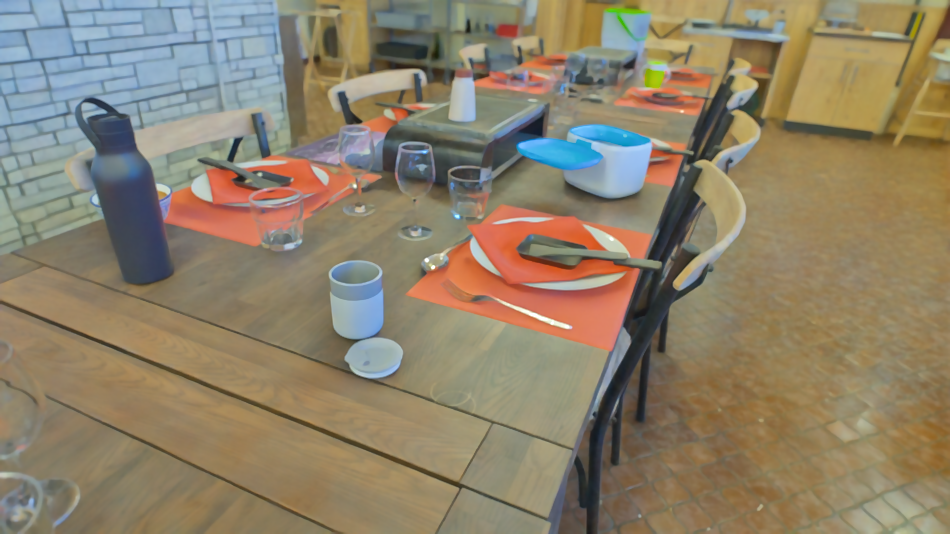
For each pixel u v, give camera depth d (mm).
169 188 954
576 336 737
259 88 3021
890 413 1787
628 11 3000
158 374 632
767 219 3206
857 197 3623
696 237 2933
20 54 1966
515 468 538
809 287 2510
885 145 4877
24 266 827
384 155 1223
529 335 735
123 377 625
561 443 569
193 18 2581
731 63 2754
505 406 613
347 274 718
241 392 613
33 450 528
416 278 853
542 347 713
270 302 774
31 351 657
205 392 610
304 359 669
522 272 844
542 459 549
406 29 6231
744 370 1947
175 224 978
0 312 722
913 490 1515
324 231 984
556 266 877
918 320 2302
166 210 936
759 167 4105
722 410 1760
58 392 599
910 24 4841
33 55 2005
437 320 755
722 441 1641
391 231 998
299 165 1214
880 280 2602
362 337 700
